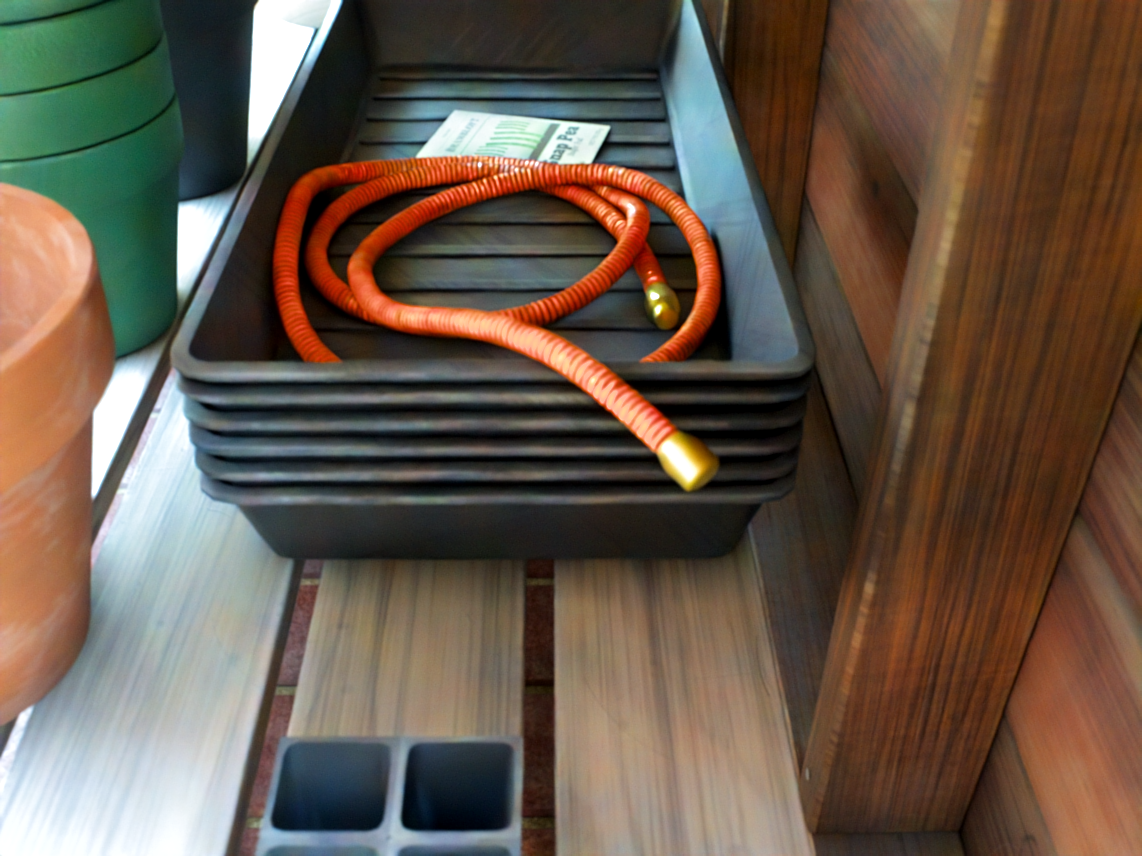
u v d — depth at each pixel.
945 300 0.456
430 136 0.814
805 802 0.680
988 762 0.631
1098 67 0.400
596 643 0.543
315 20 1.202
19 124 0.599
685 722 0.508
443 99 0.872
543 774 0.749
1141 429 0.466
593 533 0.565
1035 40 0.394
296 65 1.123
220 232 0.859
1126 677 0.478
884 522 0.527
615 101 0.874
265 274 0.606
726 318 0.620
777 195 1.096
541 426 0.505
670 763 0.491
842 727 0.611
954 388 0.481
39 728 0.500
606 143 0.812
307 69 0.759
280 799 0.414
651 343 0.614
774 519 0.887
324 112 0.768
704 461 0.449
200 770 0.485
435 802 0.444
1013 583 0.550
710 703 0.516
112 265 0.677
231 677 0.524
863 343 0.896
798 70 1.024
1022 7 0.387
